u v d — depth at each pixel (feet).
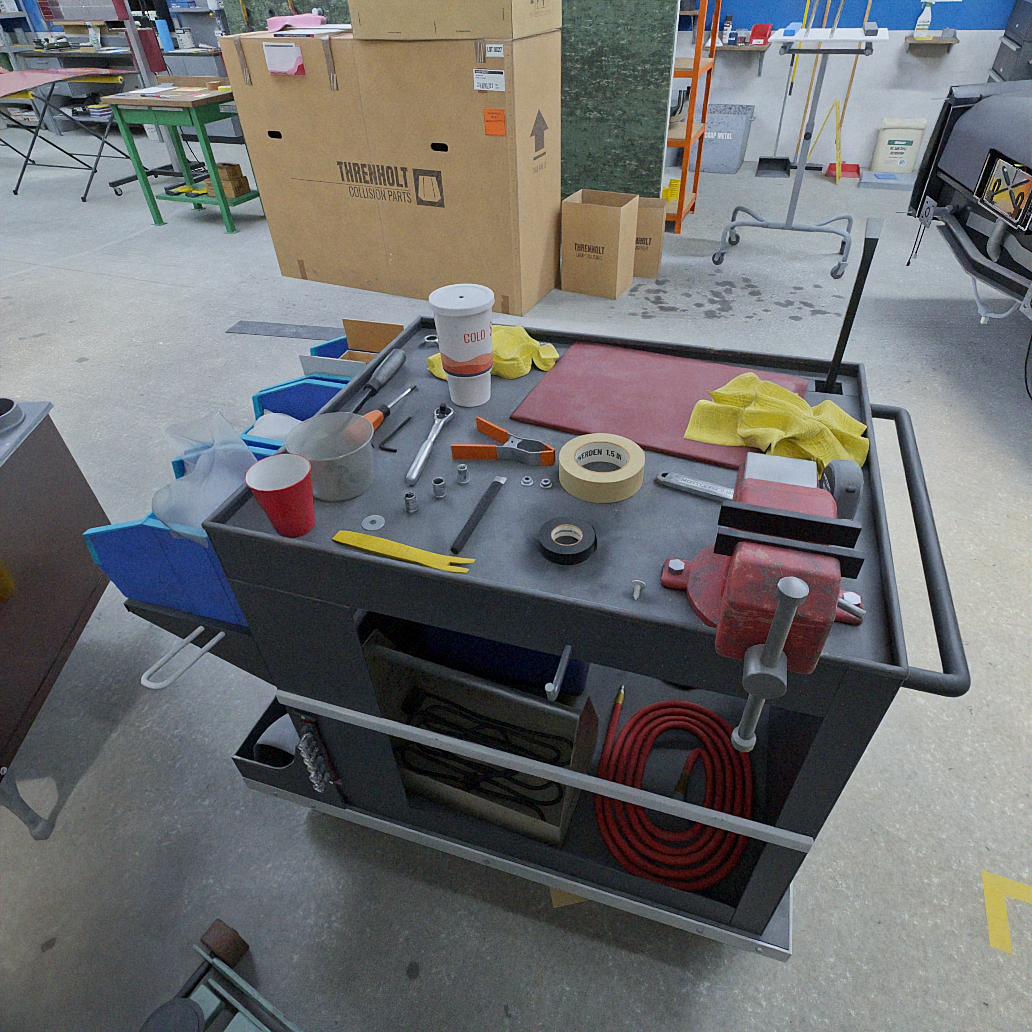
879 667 2.194
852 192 18.318
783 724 4.173
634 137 13.569
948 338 11.381
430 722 4.834
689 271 14.122
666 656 2.485
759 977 4.377
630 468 3.025
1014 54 15.749
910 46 18.291
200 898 4.849
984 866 4.863
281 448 3.292
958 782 5.356
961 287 13.050
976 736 5.661
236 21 15.152
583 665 4.715
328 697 3.496
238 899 4.836
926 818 5.142
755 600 1.919
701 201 18.070
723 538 2.016
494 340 4.096
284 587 2.985
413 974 4.446
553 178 12.271
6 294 14.234
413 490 3.139
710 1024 4.193
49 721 6.039
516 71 10.159
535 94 10.869
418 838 4.273
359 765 3.916
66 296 14.046
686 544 2.798
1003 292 8.992
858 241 15.258
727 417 3.373
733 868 3.983
